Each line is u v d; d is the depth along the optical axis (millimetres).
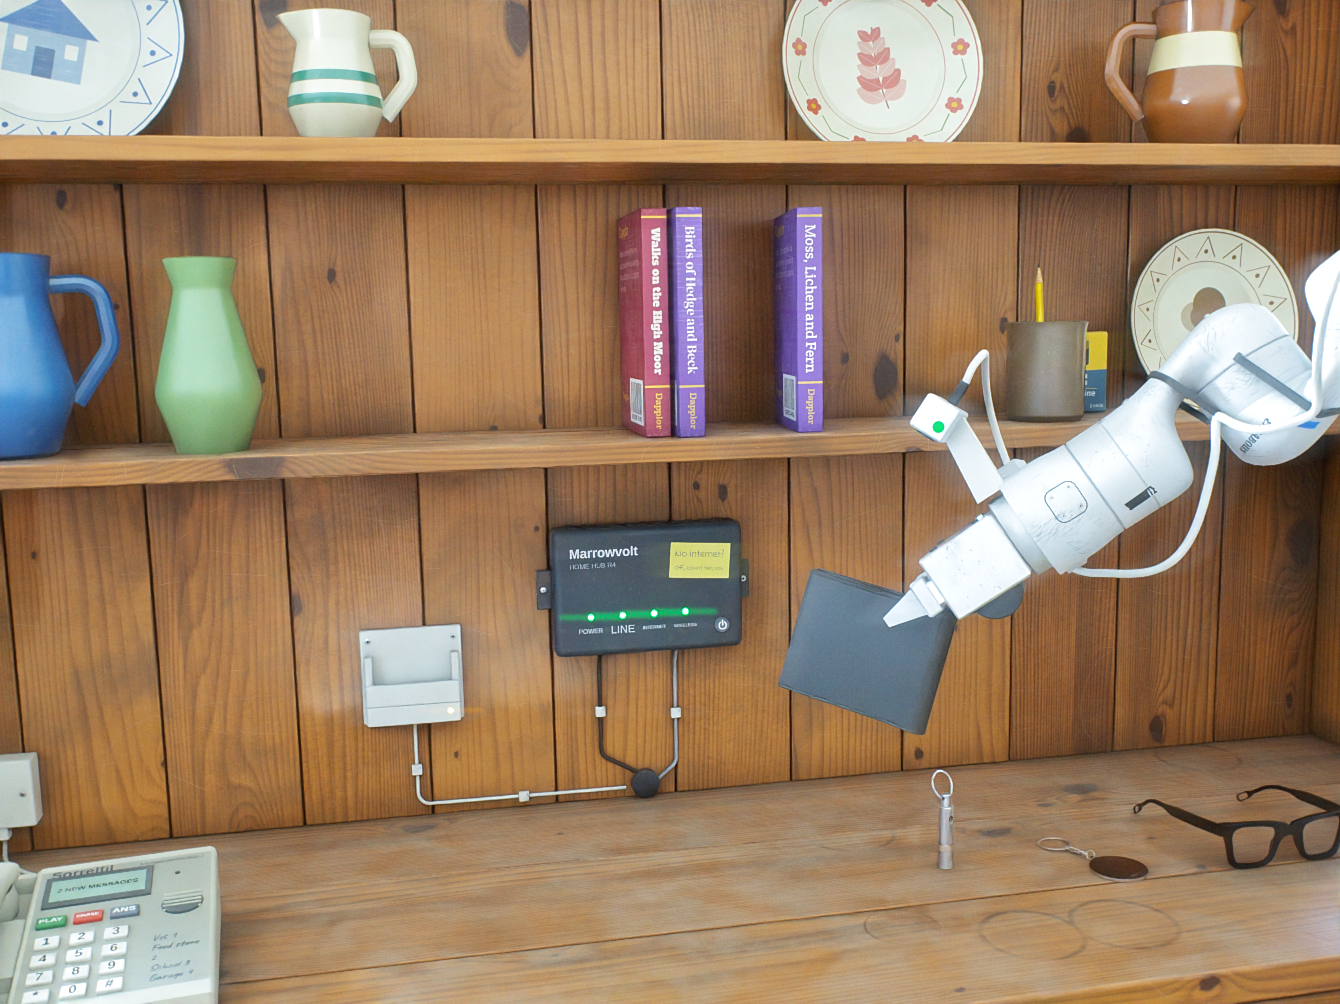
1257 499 1468
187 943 969
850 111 1292
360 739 1301
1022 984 969
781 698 1385
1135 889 1124
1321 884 1126
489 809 1338
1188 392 821
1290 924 1055
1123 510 838
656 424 1170
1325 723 1498
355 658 1289
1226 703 1496
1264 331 812
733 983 978
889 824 1278
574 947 1040
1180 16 1243
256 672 1271
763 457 1161
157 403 1099
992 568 845
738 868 1183
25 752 1239
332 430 1255
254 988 985
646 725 1359
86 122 1147
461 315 1265
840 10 1288
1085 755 1465
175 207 1200
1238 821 1268
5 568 1214
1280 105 1408
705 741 1375
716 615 1320
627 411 1266
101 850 1252
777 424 1289
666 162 1109
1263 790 1349
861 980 979
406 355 1259
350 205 1230
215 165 1064
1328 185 1432
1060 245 1379
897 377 1362
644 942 1046
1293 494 1476
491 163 1087
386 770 1310
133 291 1202
